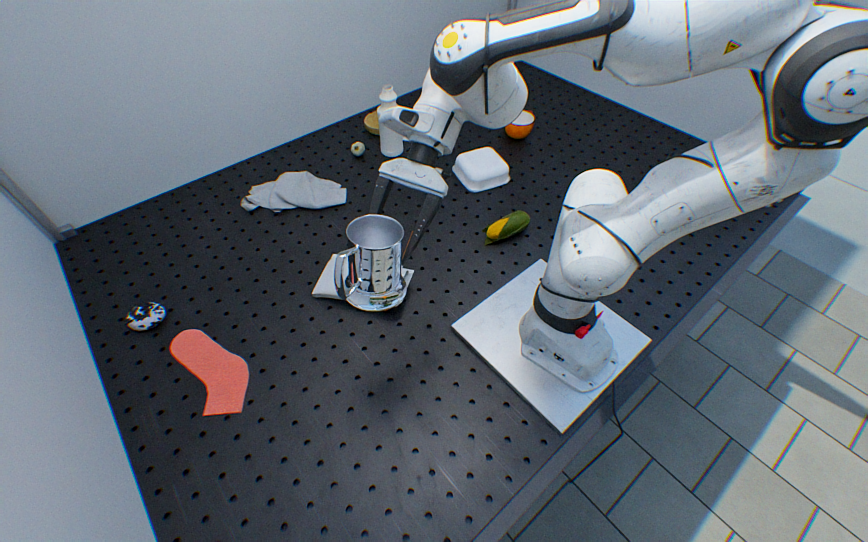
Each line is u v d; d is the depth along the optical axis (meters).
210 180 1.358
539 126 1.550
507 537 1.389
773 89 0.448
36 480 0.523
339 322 1.012
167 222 1.231
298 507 0.746
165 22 1.065
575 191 0.713
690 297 1.038
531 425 0.837
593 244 0.611
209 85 1.220
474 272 1.110
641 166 1.387
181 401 0.875
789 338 1.868
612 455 1.553
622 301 1.032
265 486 0.769
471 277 1.085
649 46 0.481
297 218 1.237
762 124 0.503
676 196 0.566
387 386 0.893
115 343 0.967
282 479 0.776
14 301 0.752
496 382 0.897
